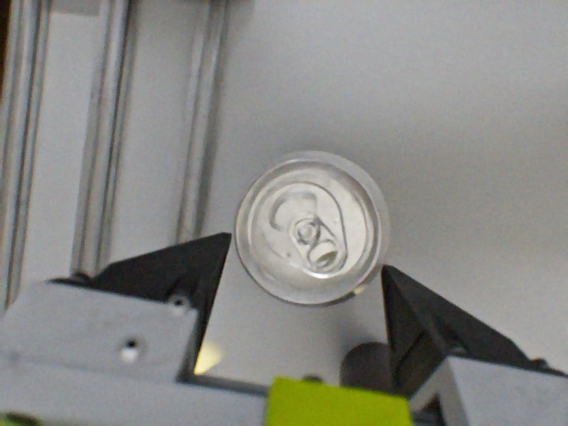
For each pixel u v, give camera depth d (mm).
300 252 137
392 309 145
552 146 271
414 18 282
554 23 268
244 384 97
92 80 304
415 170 286
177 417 72
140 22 316
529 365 106
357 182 131
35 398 70
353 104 292
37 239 339
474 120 278
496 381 96
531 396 94
